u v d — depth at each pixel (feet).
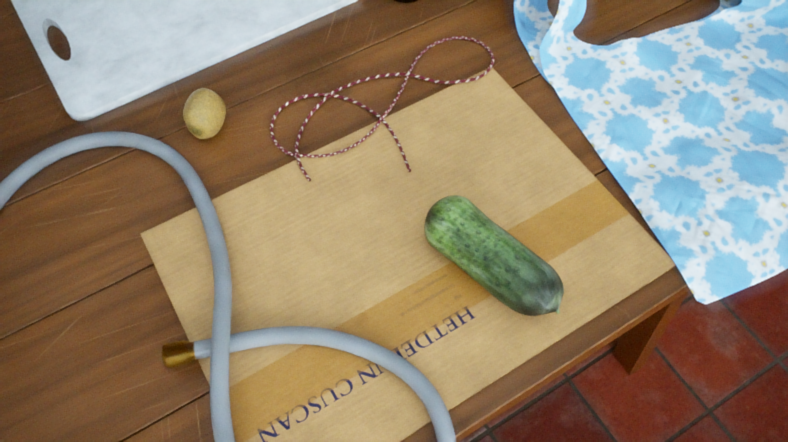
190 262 1.939
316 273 1.917
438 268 1.923
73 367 1.784
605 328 1.834
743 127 2.201
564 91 2.288
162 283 1.918
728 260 1.934
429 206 2.038
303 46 2.435
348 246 1.964
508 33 2.464
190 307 1.862
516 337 1.807
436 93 2.288
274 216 2.023
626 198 2.065
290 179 2.097
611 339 1.890
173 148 2.184
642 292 1.892
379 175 2.103
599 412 4.122
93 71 2.325
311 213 2.028
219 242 1.907
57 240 1.998
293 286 1.895
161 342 1.821
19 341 1.825
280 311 1.854
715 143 2.144
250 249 1.961
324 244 1.969
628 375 4.247
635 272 1.911
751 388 4.196
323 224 2.006
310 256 1.947
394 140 2.178
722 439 4.029
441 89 2.316
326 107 2.275
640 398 4.167
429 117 2.230
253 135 2.211
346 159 2.138
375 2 2.561
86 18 2.472
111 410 1.722
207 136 2.146
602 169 2.127
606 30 2.469
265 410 1.705
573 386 4.215
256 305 1.864
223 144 2.191
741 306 4.499
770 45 2.385
